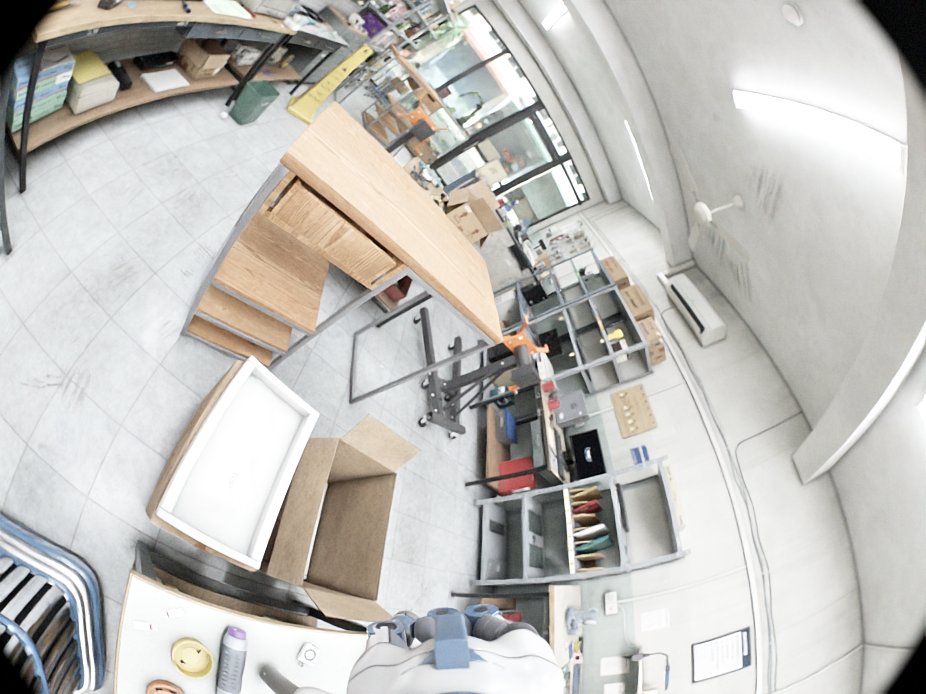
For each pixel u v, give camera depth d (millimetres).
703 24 598
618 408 2609
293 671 300
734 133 1095
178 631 193
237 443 613
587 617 1347
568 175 4737
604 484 2269
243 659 232
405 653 103
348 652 408
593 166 4485
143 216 786
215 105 1171
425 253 909
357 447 990
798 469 1208
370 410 1821
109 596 307
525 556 1887
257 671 251
